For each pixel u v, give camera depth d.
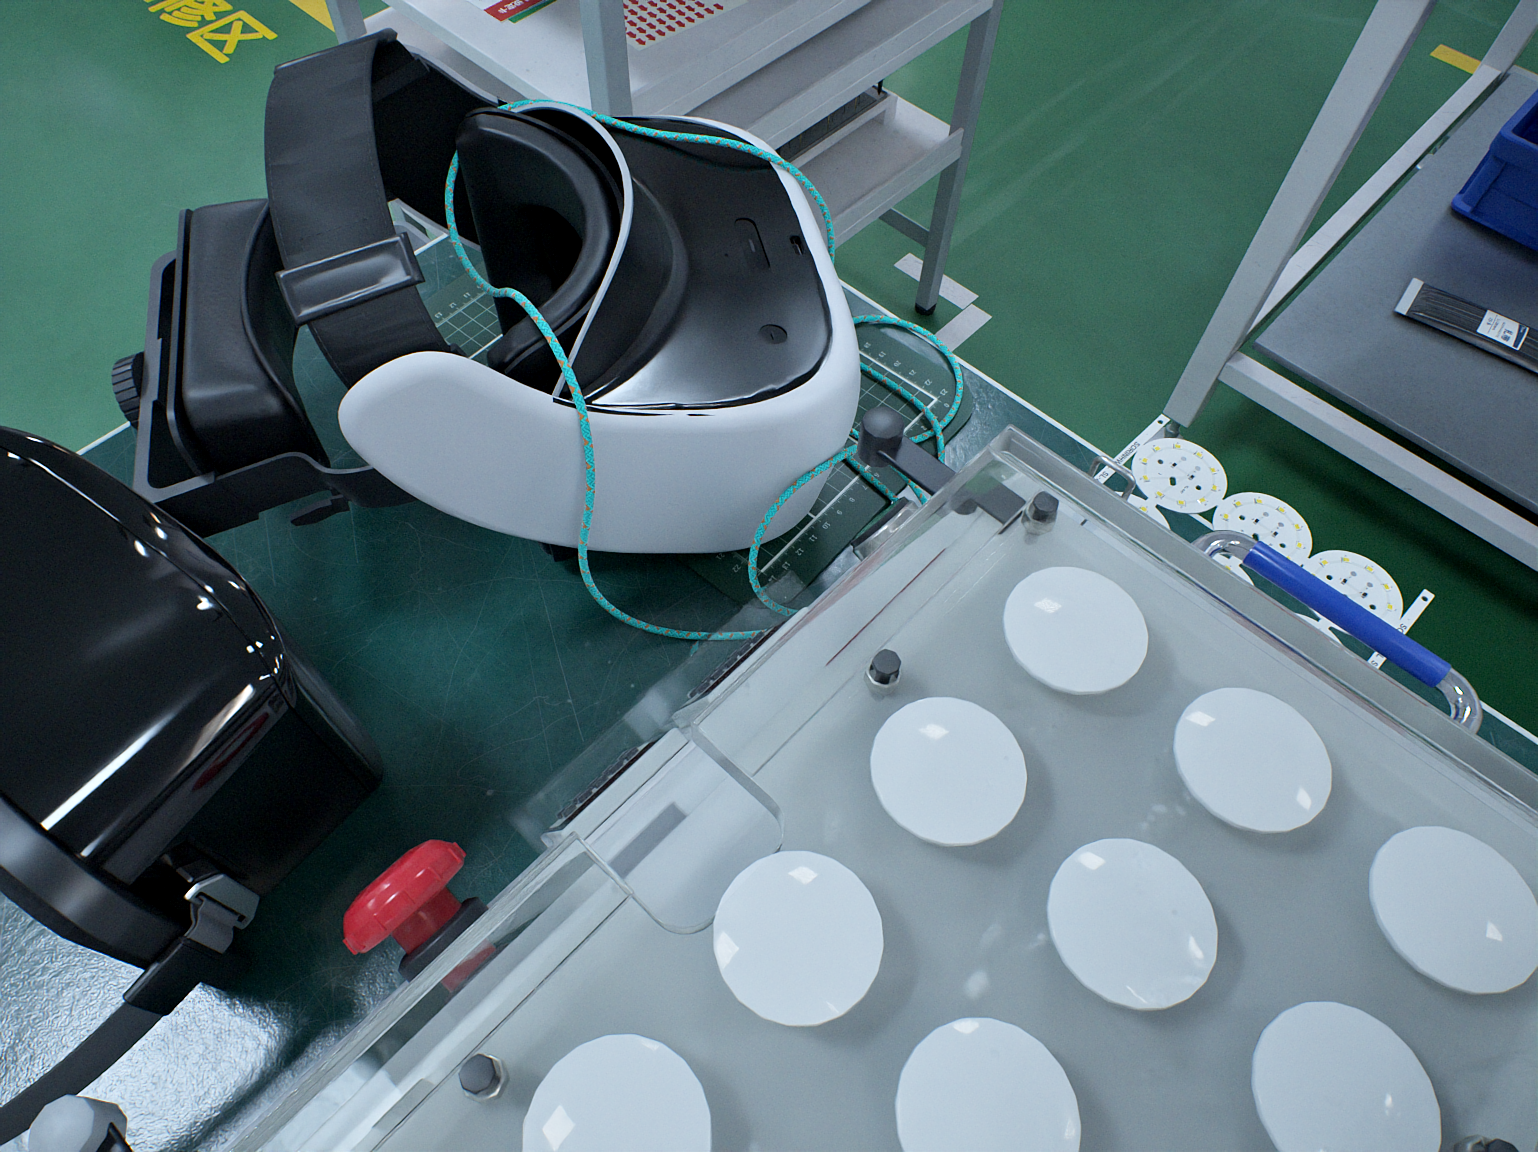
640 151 0.478
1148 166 1.845
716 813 0.291
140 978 0.327
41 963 0.395
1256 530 0.515
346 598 0.481
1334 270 1.407
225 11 2.011
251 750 0.339
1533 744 0.460
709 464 0.418
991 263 1.704
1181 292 1.681
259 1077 0.377
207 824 0.339
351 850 0.421
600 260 0.402
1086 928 0.215
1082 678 0.245
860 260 1.699
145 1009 0.333
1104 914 0.216
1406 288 1.392
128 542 0.368
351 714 0.416
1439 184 1.508
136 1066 0.378
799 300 0.438
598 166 0.432
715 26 0.988
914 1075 0.200
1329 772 0.234
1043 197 1.793
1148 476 0.530
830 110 1.110
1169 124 1.910
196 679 0.333
